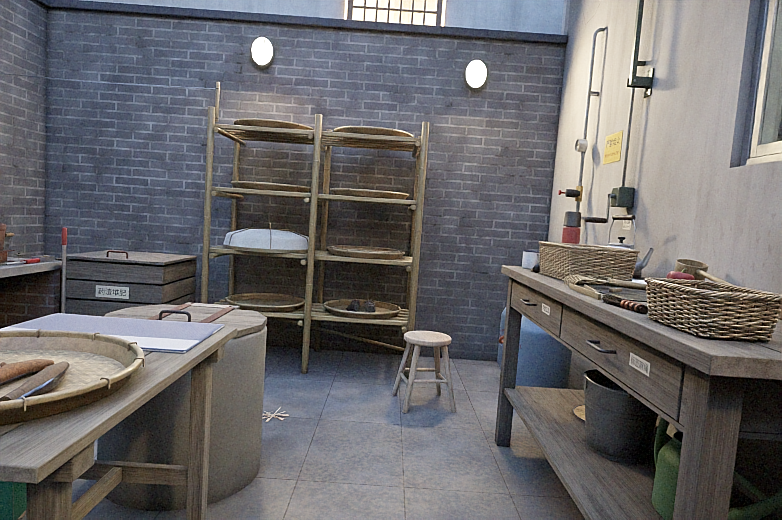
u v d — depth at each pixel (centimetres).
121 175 377.8
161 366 115.5
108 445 174.1
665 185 221.1
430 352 388.7
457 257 382.7
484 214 380.0
